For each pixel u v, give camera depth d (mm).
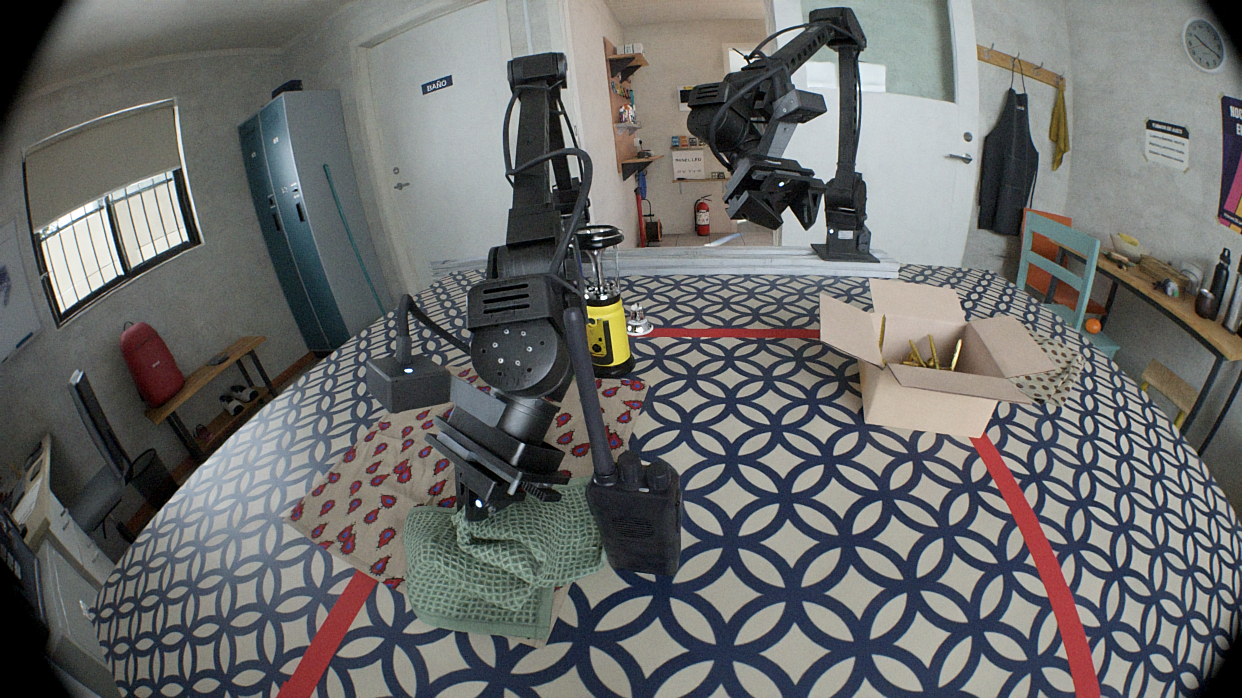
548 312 235
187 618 161
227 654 151
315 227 1712
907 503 300
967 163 1272
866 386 432
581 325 182
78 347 557
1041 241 1331
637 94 3408
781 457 383
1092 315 1227
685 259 878
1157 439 220
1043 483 263
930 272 823
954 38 989
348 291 2014
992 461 313
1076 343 467
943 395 348
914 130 1301
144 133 742
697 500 348
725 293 780
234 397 1572
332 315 1996
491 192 2052
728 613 244
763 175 394
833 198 749
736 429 429
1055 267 868
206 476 364
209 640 154
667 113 3476
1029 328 516
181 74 814
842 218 782
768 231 4006
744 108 395
